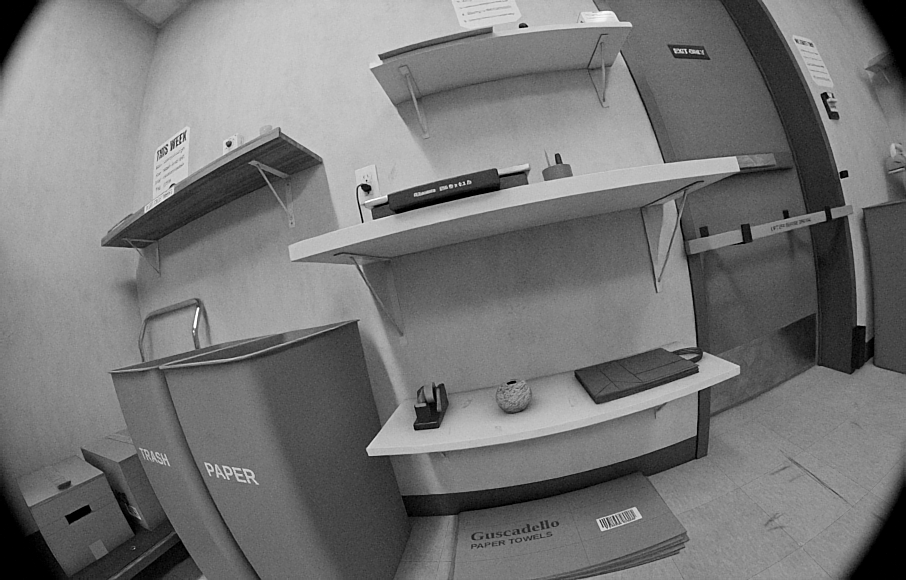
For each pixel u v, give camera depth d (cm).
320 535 47.2
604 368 76.6
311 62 98.0
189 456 50.6
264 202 100.8
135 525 53.0
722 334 99.6
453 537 82.2
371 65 72.1
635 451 86.1
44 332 60.2
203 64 106.6
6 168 41.6
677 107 99.7
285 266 99.9
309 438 55.1
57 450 52.4
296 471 48.1
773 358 95.1
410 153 93.6
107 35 78.2
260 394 45.9
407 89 86.6
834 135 68.3
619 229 86.1
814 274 90.4
